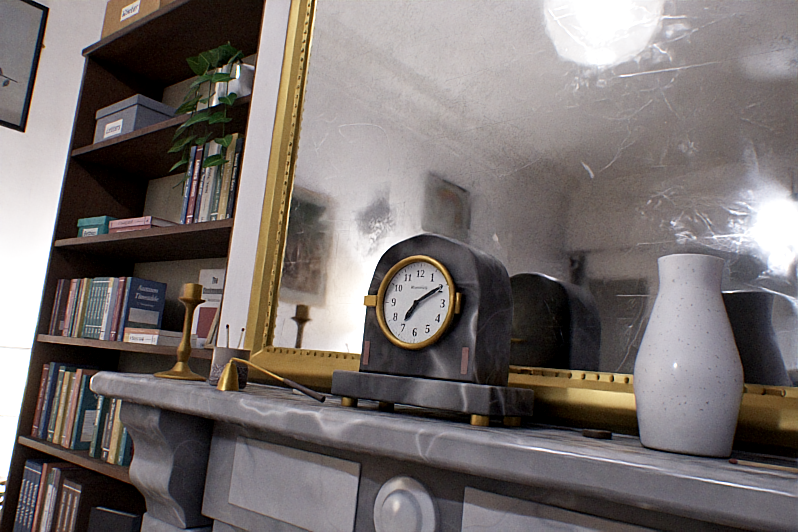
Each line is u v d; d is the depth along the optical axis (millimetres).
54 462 1961
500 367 798
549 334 884
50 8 2746
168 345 1677
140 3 2070
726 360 613
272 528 983
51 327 2074
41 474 1939
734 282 749
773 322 716
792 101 745
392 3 1207
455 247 792
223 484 1075
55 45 2758
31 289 2662
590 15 934
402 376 790
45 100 2722
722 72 801
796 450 673
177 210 2194
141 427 1097
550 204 919
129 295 1811
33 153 2681
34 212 2678
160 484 1081
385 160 1143
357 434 703
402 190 1104
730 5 810
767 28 777
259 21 1872
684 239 793
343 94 1248
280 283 1264
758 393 704
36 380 2057
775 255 727
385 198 1126
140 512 1912
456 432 645
